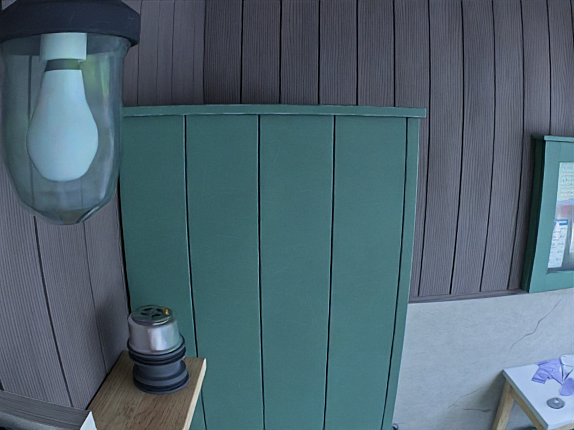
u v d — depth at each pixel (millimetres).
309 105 702
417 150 729
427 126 1566
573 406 1353
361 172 732
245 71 1520
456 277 1656
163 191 727
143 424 512
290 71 1524
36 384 407
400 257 758
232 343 771
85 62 573
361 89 1540
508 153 1590
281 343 774
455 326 1690
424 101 1552
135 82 809
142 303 755
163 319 597
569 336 1731
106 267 667
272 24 1498
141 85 846
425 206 1624
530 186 1613
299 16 1496
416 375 1720
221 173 725
